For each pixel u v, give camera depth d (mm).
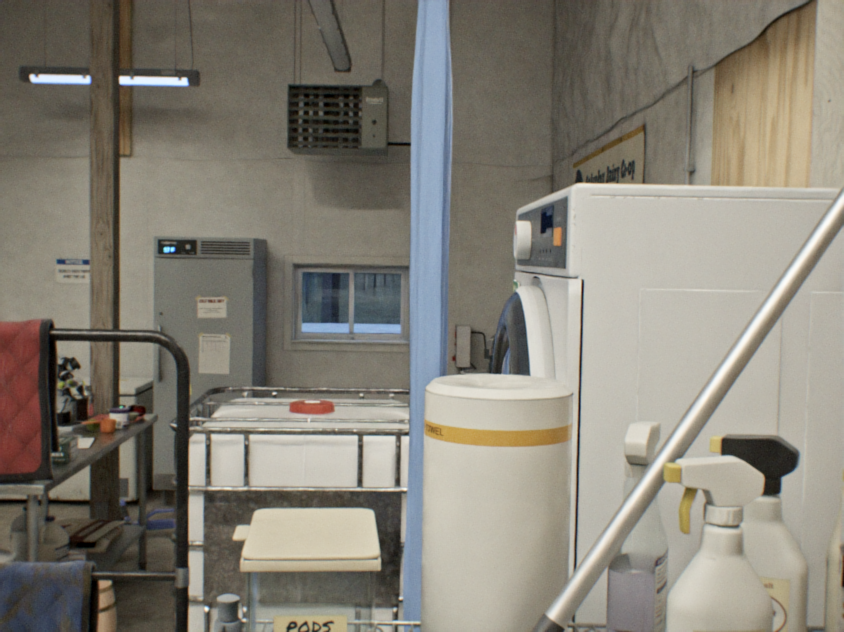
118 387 6413
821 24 2037
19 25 8236
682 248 1344
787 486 1364
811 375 1355
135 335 2216
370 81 8265
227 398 7683
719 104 3876
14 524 5355
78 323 8392
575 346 1350
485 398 1068
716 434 1357
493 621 1078
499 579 1075
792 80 3136
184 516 2241
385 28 8265
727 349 1351
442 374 2445
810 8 3004
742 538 1036
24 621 2243
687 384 1353
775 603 1154
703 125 4083
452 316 8431
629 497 1074
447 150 2288
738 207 1342
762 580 1158
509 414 1066
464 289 8420
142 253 8367
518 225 1738
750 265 1347
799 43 3085
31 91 8230
